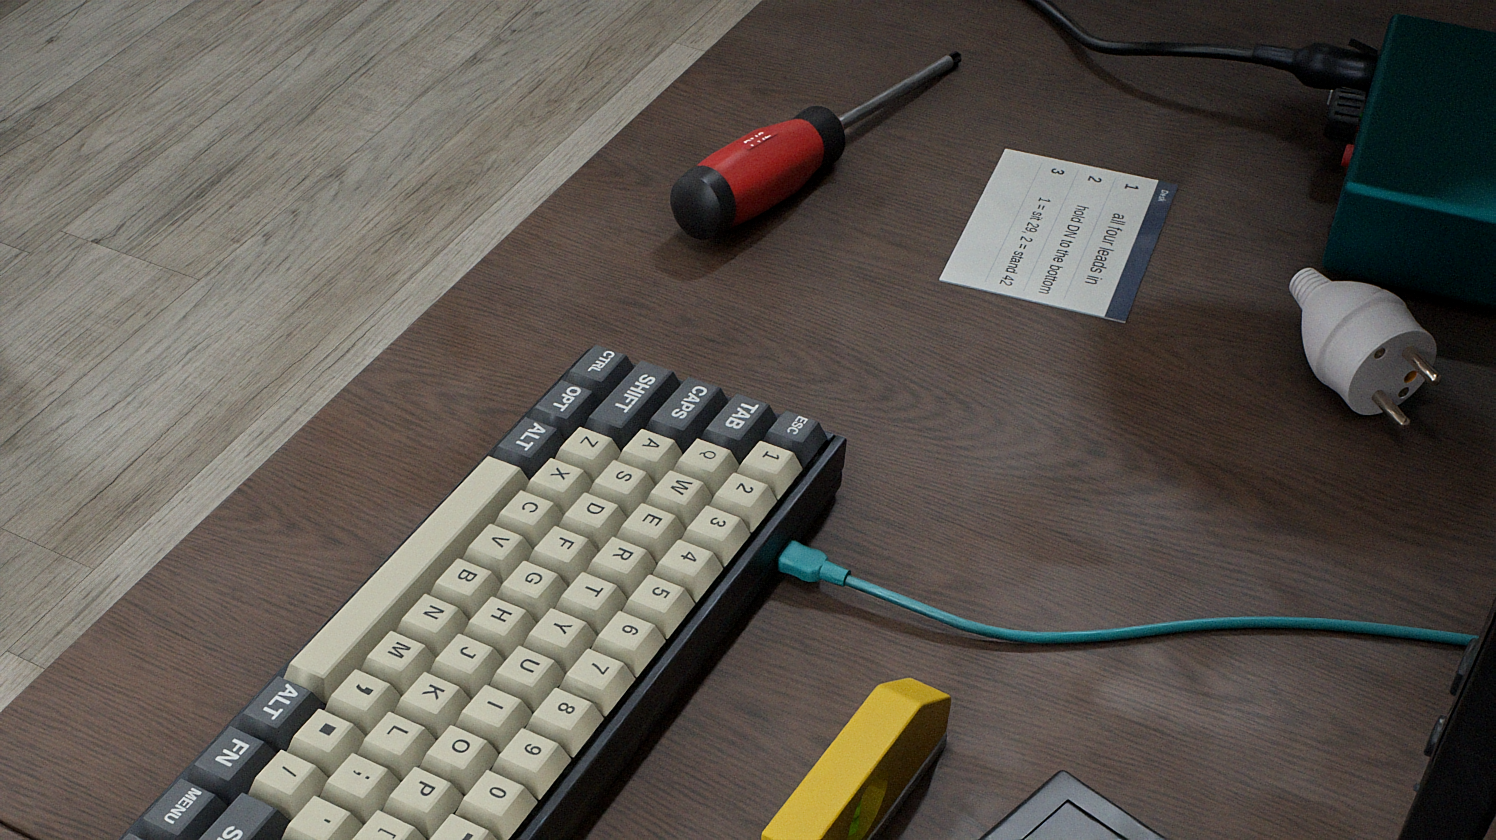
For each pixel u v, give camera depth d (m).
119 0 2.496
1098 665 0.631
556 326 0.758
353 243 2.112
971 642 0.639
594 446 0.657
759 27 0.906
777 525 0.643
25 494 1.856
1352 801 0.591
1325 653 0.631
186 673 0.641
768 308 0.761
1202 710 0.617
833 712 0.621
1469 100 0.769
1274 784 0.596
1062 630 0.642
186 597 0.664
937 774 0.603
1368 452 0.696
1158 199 0.803
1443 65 0.787
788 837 0.536
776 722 0.619
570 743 0.576
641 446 0.656
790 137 0.793
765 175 0.780
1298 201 0.802
